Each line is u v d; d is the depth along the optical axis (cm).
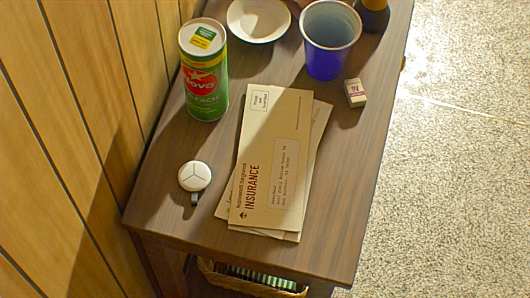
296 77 115.0
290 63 116.2
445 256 181.0
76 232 88.1
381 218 185.7
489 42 213.3
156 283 143.9
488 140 197.2
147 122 108.4
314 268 100.2
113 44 84.7
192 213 103.7
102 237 99.7
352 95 111.5
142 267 128.4
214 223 103.0
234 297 157.0
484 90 205.0
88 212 91.0
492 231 184.4
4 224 66.4
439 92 204.2
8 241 68.2
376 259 180.4
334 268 100.2
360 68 116.1
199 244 101.5
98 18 77.6
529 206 188.0
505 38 214.2
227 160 107.8
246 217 102.6
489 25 216.4
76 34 72.7
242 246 101.5
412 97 203.2
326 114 111.2
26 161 68.2
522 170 193.0
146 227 102.5
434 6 219.2
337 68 111.2
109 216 100.7
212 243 101.6
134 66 95.1
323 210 104.3
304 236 102.4
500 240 183.3
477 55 210.8
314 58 108.8
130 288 123.1
